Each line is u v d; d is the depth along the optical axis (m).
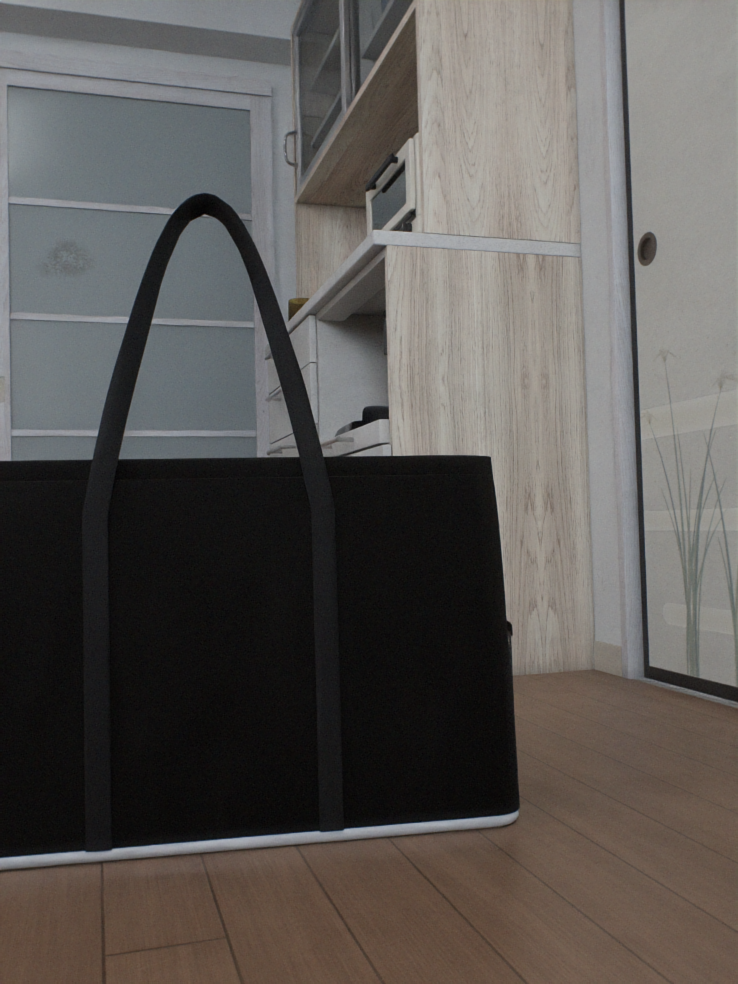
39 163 3.374
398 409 1.796
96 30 3.389
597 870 0.813
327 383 2.370
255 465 0.909
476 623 0.935
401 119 2.383
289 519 0.911
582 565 1.895
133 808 0.865
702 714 1.438
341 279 2.050
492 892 0.771
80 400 3.377
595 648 1.883
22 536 0.865
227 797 0.881
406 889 0.782
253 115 3.597
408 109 2.326
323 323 2.374
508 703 0.942
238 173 3.583
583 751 1.229
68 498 0.875
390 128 2.435
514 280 1.880
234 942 0.691
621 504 1.782
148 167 3.485
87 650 0.866
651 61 1.725
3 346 3.298
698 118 1.595
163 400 3.463
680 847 0.864
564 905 0.741
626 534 1.780
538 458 1.878
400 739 0.914
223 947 0.683
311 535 0.913
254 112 3.598
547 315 1.898
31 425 3.325
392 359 1.797
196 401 3.498
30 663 0.858
